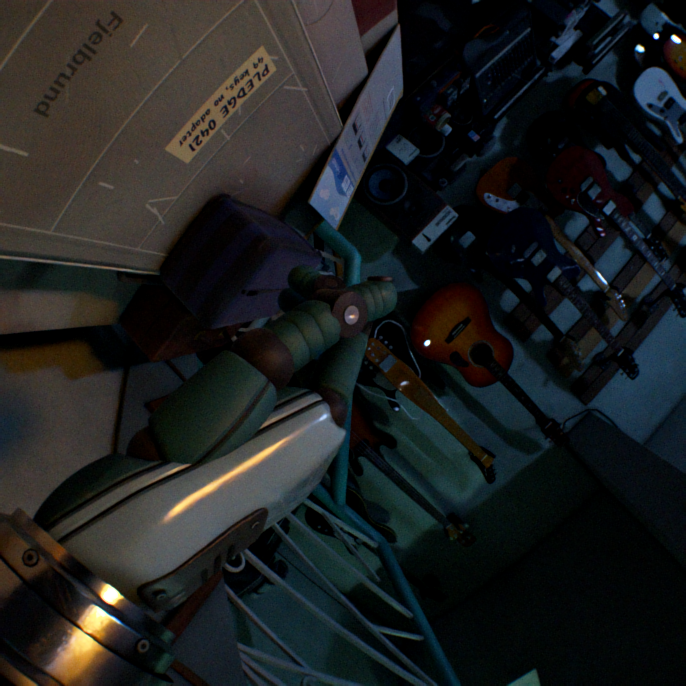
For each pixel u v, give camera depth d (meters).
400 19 0.629
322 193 0.704
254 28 0.311
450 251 1.819
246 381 0.100
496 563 2.088
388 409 2.099
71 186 0.298
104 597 0.065
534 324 1.923
